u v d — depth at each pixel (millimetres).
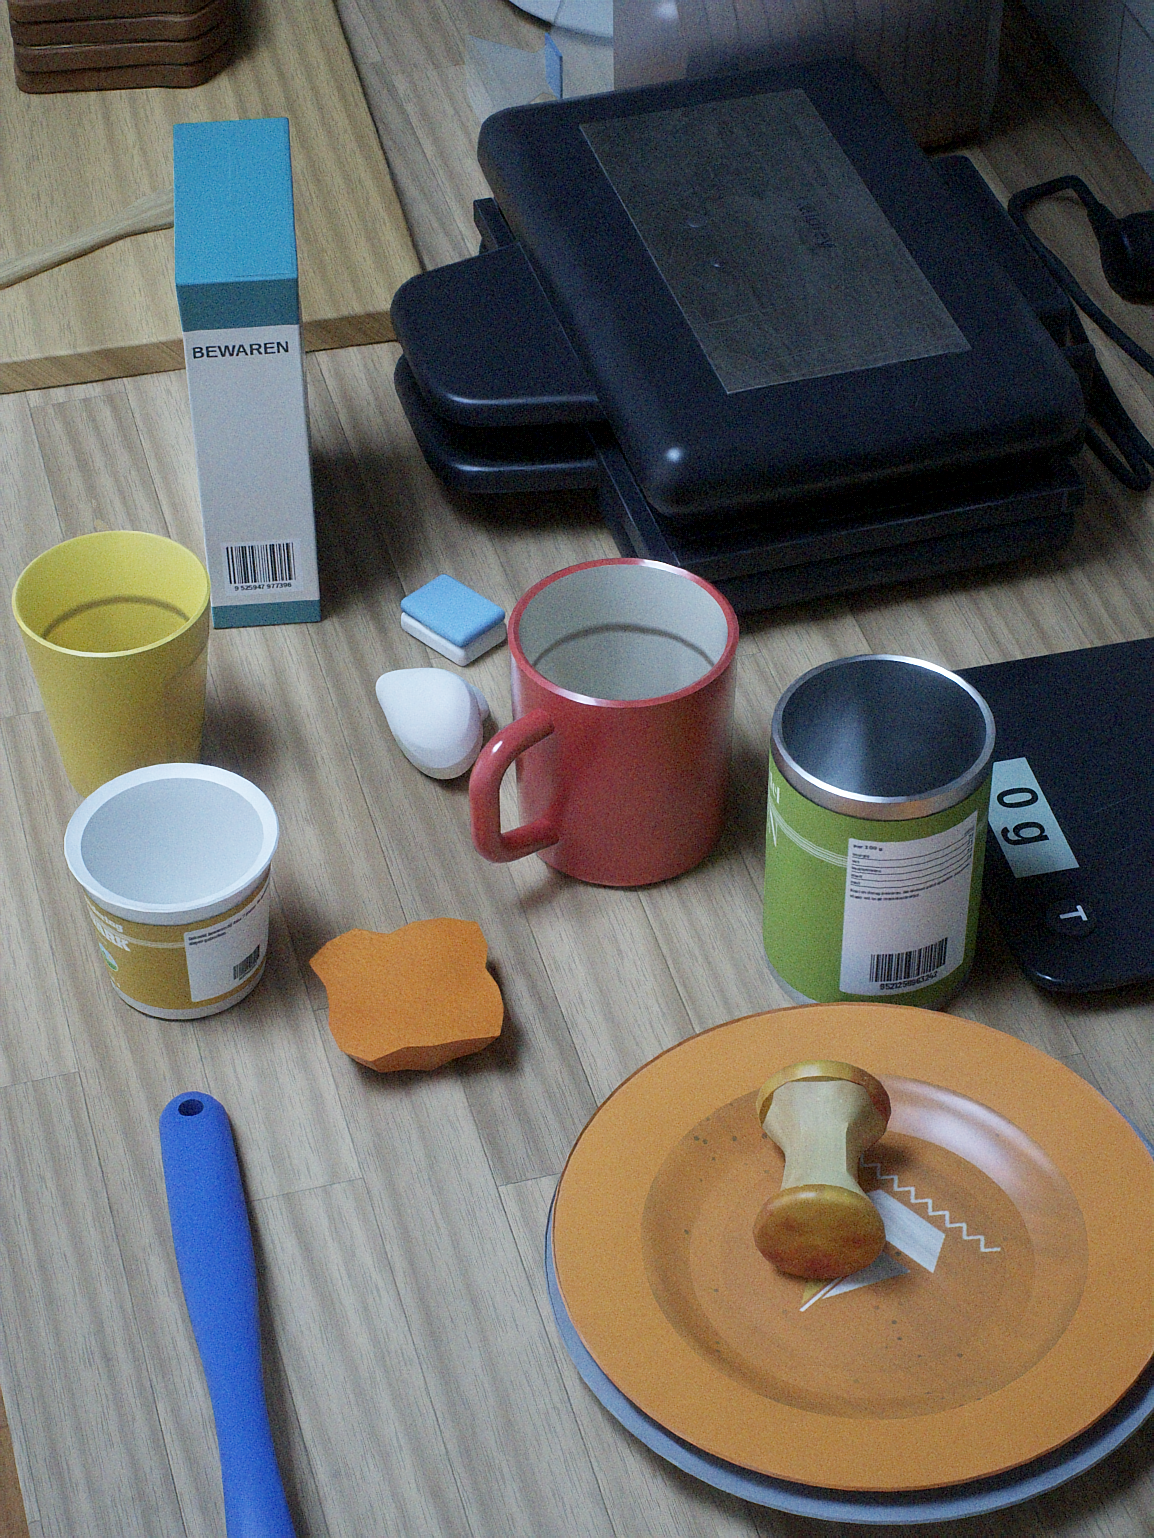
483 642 1337
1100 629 1351
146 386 1475
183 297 1248
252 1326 1065
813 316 1344
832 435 1296
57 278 1505
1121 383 1471
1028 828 1241
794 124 1447
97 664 1216
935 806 1126
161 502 1416
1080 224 1562
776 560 1325
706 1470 1033
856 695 1184
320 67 1634
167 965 1174
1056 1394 1044
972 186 1442
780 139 1439
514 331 1378
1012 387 1313
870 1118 1108
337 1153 1153
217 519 1319
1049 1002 1202
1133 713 1287
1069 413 1320
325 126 1595
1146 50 1562
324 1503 1049
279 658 1342
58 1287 1112
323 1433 1068
